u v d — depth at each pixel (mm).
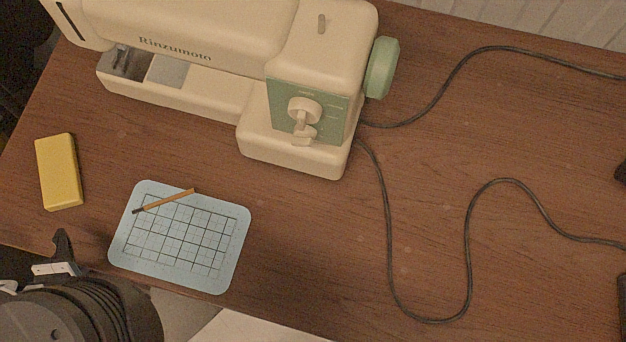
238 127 812
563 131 899
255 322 1091
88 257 842
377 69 651
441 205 863
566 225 852
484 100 917
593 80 926
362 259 838
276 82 652
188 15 641
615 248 841
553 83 926
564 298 819
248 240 848
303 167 844
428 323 806
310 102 663
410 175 878
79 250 846
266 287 826
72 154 873
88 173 884
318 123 724
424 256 839
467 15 972
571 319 810
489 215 858
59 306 362
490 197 866
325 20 654
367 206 863
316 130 742
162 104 872
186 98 830
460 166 882
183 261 836
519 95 920
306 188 873
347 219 857
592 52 942
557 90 922
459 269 832
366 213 860
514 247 842
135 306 410
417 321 810
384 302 818
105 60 843
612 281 826
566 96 918
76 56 948
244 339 1081
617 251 840
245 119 813
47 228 857
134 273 834
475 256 838
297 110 666
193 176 881
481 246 843
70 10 664
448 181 875
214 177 880
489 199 865
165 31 652
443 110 913
